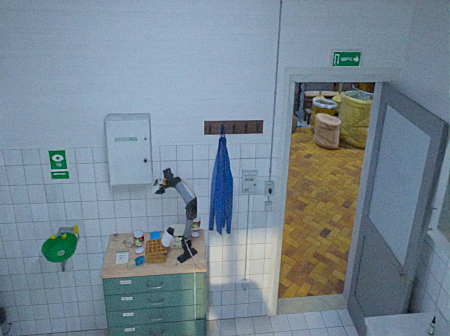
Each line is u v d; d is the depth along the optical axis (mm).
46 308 3695
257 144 3389
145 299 3183
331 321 4034
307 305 4208
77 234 3467
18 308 3654
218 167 3268
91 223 3447
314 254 4931
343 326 3986
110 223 3471
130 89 3085
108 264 3160
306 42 3135
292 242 5122
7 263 3479
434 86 2904
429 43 2954
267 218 3664
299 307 4180
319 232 5328
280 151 3434
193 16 2956
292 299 4274
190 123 3246
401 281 3070
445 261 2817
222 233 3657
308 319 4046
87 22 2876
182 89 3138
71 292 3668
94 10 2854
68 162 3227
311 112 8587
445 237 2400
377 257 3498
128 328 3261
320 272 4653
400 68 3309
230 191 3342
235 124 3204
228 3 2956
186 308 3269
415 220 2876
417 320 2802
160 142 3269
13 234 3388
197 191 3472
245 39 3065
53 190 3295
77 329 3825
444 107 2797
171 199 3466
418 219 2838
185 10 2934
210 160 3384
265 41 3091
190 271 3145
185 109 3199
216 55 3080
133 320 3241
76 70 2983
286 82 3223
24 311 3674
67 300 3693
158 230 3558
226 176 3300
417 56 3108
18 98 3000
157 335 3269
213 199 3367
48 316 3729
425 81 3011
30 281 3571
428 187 2714
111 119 3023
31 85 2979
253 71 3162
